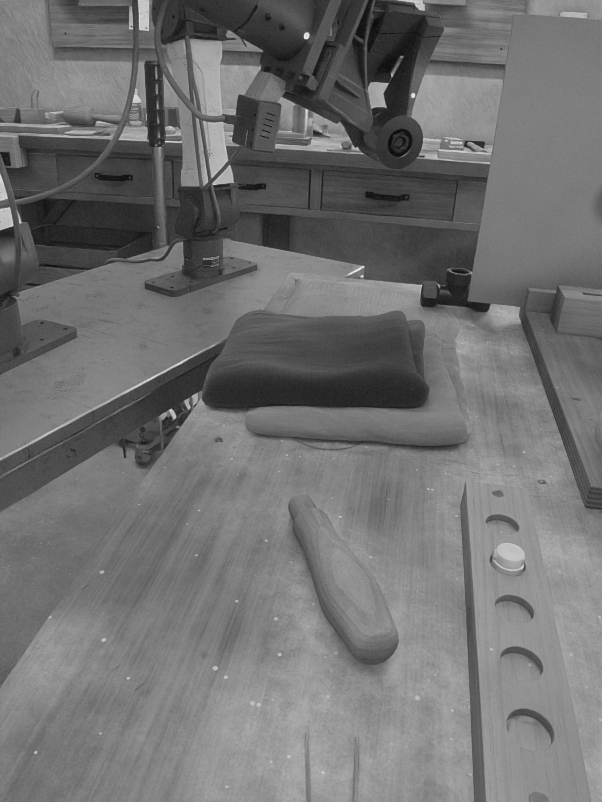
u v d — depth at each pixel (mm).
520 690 270
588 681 301
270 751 264
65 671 294
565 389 546
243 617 330
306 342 577
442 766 261
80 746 261
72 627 318
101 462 1941
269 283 1009
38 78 2556
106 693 285
